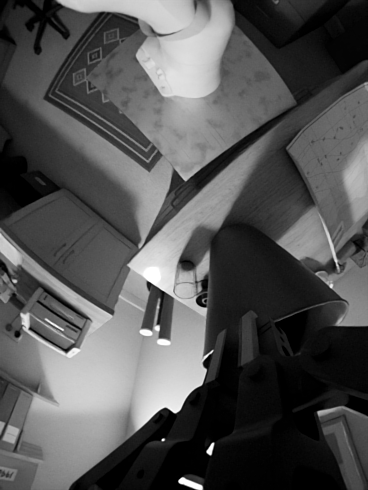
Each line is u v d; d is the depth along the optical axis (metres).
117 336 1.321
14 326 0.677
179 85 0.234
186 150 0.359
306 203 0.371
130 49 0.199
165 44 0.113
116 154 0.988
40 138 0.840
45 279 0.629
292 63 0.533
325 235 0.422
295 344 0.255
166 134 0.337
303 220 0.399
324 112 0.229
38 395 0.435
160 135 0.338
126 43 0.186
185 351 1.000
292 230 0.419
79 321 0.724
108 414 0.765
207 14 0.058
